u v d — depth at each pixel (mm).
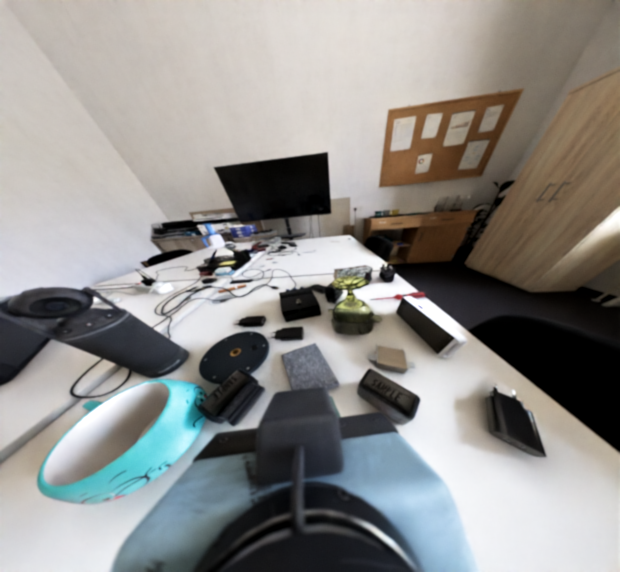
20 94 1255
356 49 1302
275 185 1665
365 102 1494
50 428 246
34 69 1328
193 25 1258
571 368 239
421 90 1432
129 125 1670
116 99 1547
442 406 228
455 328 362
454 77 1376
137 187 1996
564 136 1136
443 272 2001
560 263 1225
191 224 2245
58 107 1436
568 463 171
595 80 990
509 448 184
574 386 235
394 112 1523
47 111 1375
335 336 372
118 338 240
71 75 1457
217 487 51
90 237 1562
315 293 576
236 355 323
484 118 1524
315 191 1695
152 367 290
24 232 1222
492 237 1688
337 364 304
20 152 1234
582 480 160
